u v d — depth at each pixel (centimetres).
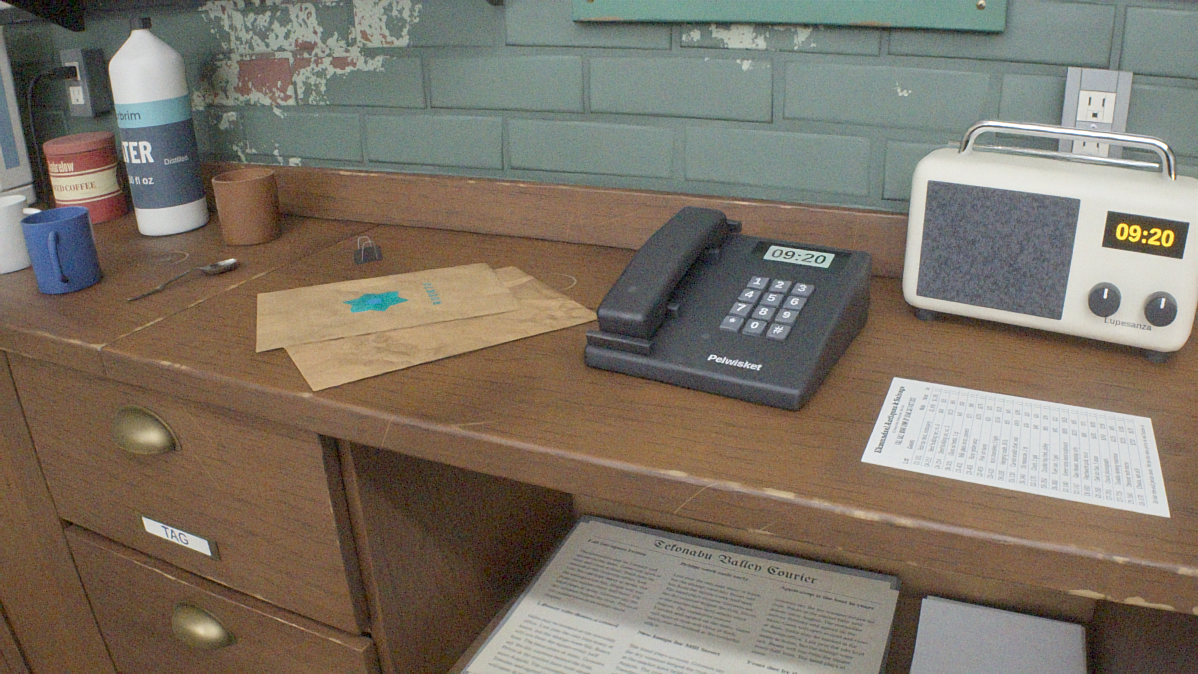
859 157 90.6
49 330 82.7
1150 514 50.1
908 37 84.0
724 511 56.2
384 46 108.6
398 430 65.3
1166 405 63.1
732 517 56.1
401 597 84.6
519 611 96.8
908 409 64.0
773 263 76.9
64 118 139.3
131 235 115.7
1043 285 72.0
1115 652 81.0
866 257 75.8
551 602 98.2
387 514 80.8
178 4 119.9
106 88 131.2
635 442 60.7
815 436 60.9
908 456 57.7
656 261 73.3
